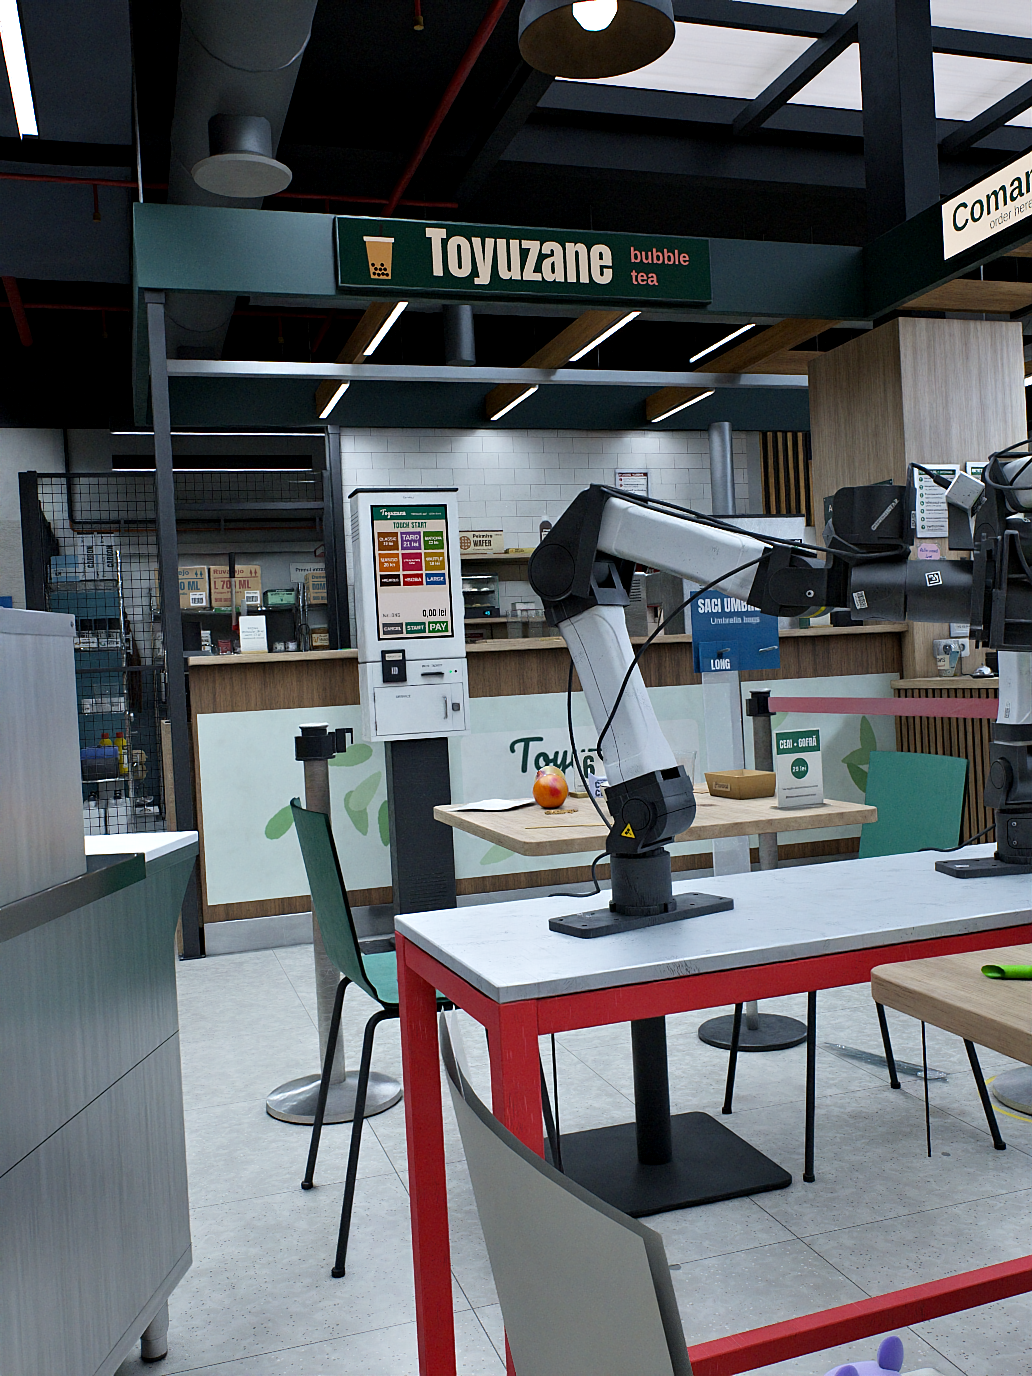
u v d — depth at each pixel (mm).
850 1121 2733
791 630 5514
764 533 7682
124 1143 1733
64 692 1620
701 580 1210
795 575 1140
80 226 7546
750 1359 1490
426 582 4615
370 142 7150
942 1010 1027
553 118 7493
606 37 2654
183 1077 3293
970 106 8011
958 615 1097
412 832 4627
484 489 7714
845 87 7648
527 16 2445
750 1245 2180
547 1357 625
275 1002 4019
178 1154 1931
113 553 7226
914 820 2745
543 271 5100
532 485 7810
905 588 1102
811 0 6611
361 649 4633
